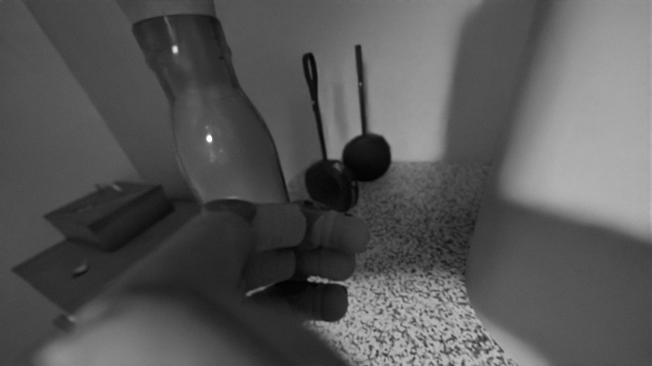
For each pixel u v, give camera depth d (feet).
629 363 0.233
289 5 1.018
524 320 0.330
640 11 0.170
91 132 2.145
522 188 0.289
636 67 0.178
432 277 0.584
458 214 0.768
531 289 0.308
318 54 1.080
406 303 0.537
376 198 0.925
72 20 1.638
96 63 1.788
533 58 0.255
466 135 1.009
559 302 0.279
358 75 0.836
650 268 0.201
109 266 1.483
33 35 1.796
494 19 0.785
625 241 0.211
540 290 0.296
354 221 0.254
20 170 1.793
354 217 0.261
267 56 1.188
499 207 0.334
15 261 1.808
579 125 0.219
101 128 2.207
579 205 0.235
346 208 0.789
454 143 1.047
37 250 1.906
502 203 0.327
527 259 0.302
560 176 0.244
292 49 1.116
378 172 1.004
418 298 0.543
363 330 0.501
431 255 0.643
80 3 1.519
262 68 1.236
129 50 1.567
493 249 0.358
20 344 1.865
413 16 0.867
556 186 0.250
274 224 0.228
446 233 0.704
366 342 0.480
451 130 1.023
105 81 1.865
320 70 1.116
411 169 1.084
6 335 1.798
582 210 0.233
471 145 1.022
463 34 0.837
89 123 2.128
